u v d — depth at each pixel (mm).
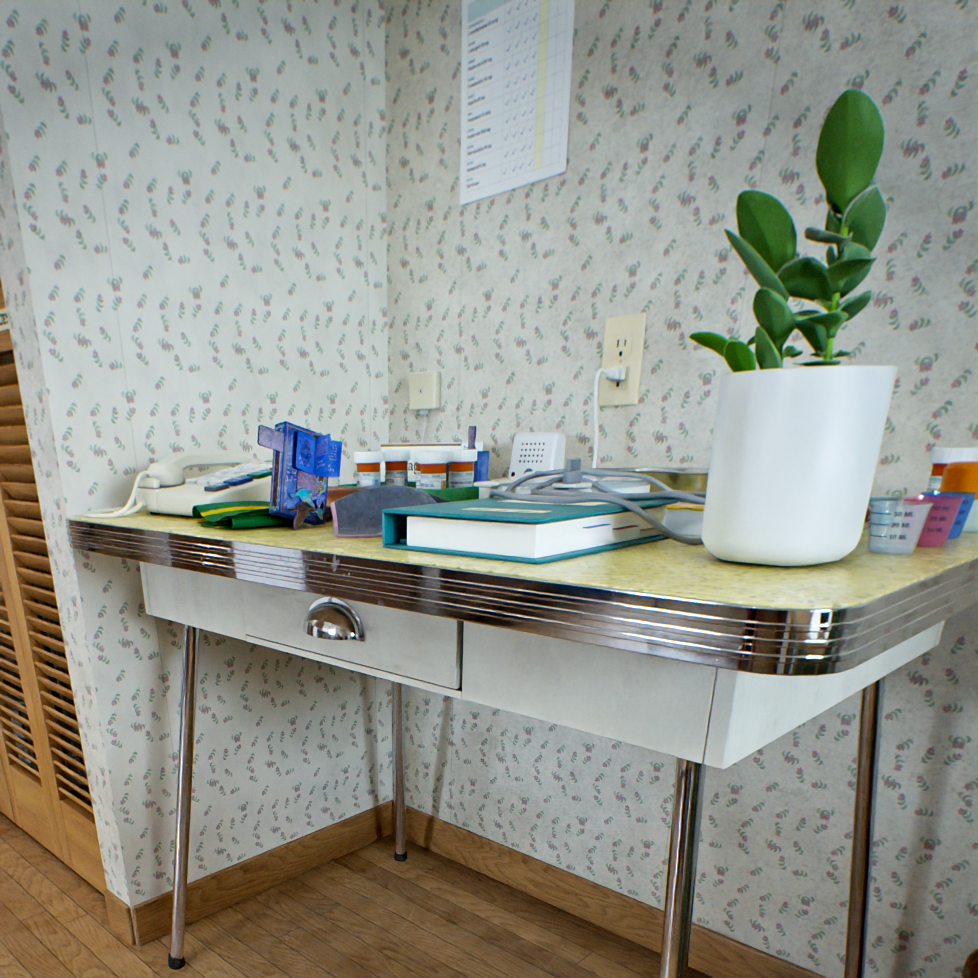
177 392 1323
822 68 981
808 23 979
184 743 1320
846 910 1245
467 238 1391
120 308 1227
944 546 704
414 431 1595
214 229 1291
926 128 929
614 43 1139
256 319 1382
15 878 1822
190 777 1350
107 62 1126
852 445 572
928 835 1133
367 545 803
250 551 862
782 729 695
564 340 1316
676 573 609
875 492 1064
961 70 895
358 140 1419
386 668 877
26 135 1085
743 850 1340
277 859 1748
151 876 1551
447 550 732
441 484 1096
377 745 1878
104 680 1375
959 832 1104
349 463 1599
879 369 556
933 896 1151
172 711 1482
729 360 629
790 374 561
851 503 591
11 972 1498
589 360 1295
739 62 1040
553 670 723
